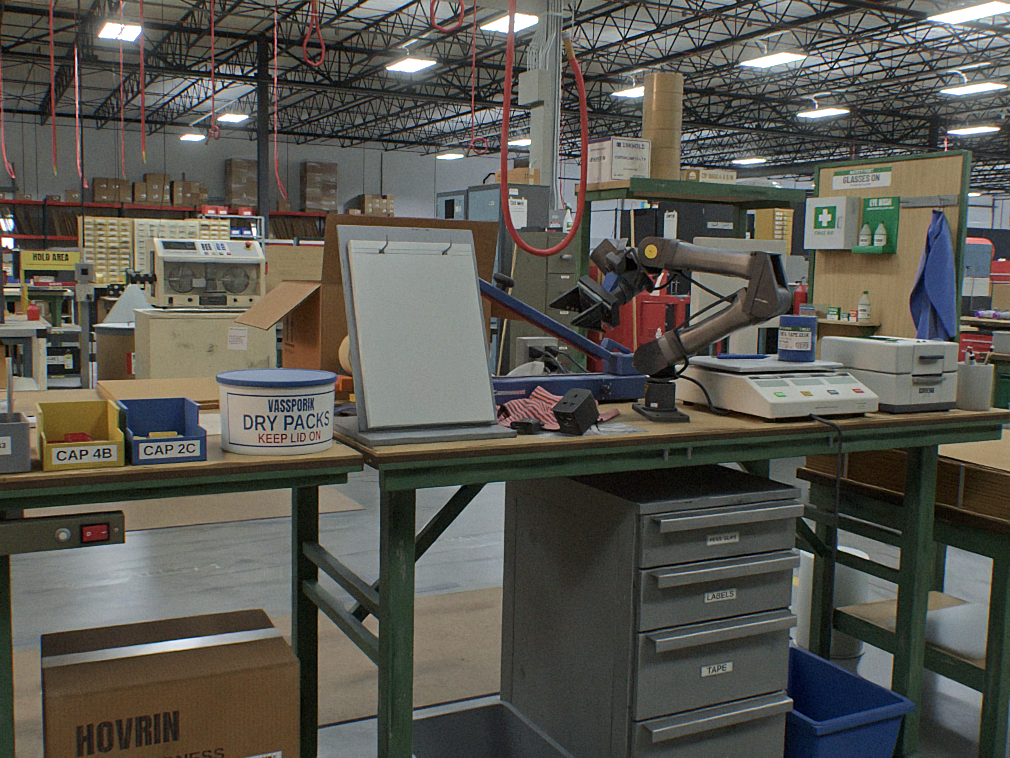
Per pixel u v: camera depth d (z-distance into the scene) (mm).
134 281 5819
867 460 2788
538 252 2675
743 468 2541
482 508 5057
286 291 2330
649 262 2073
